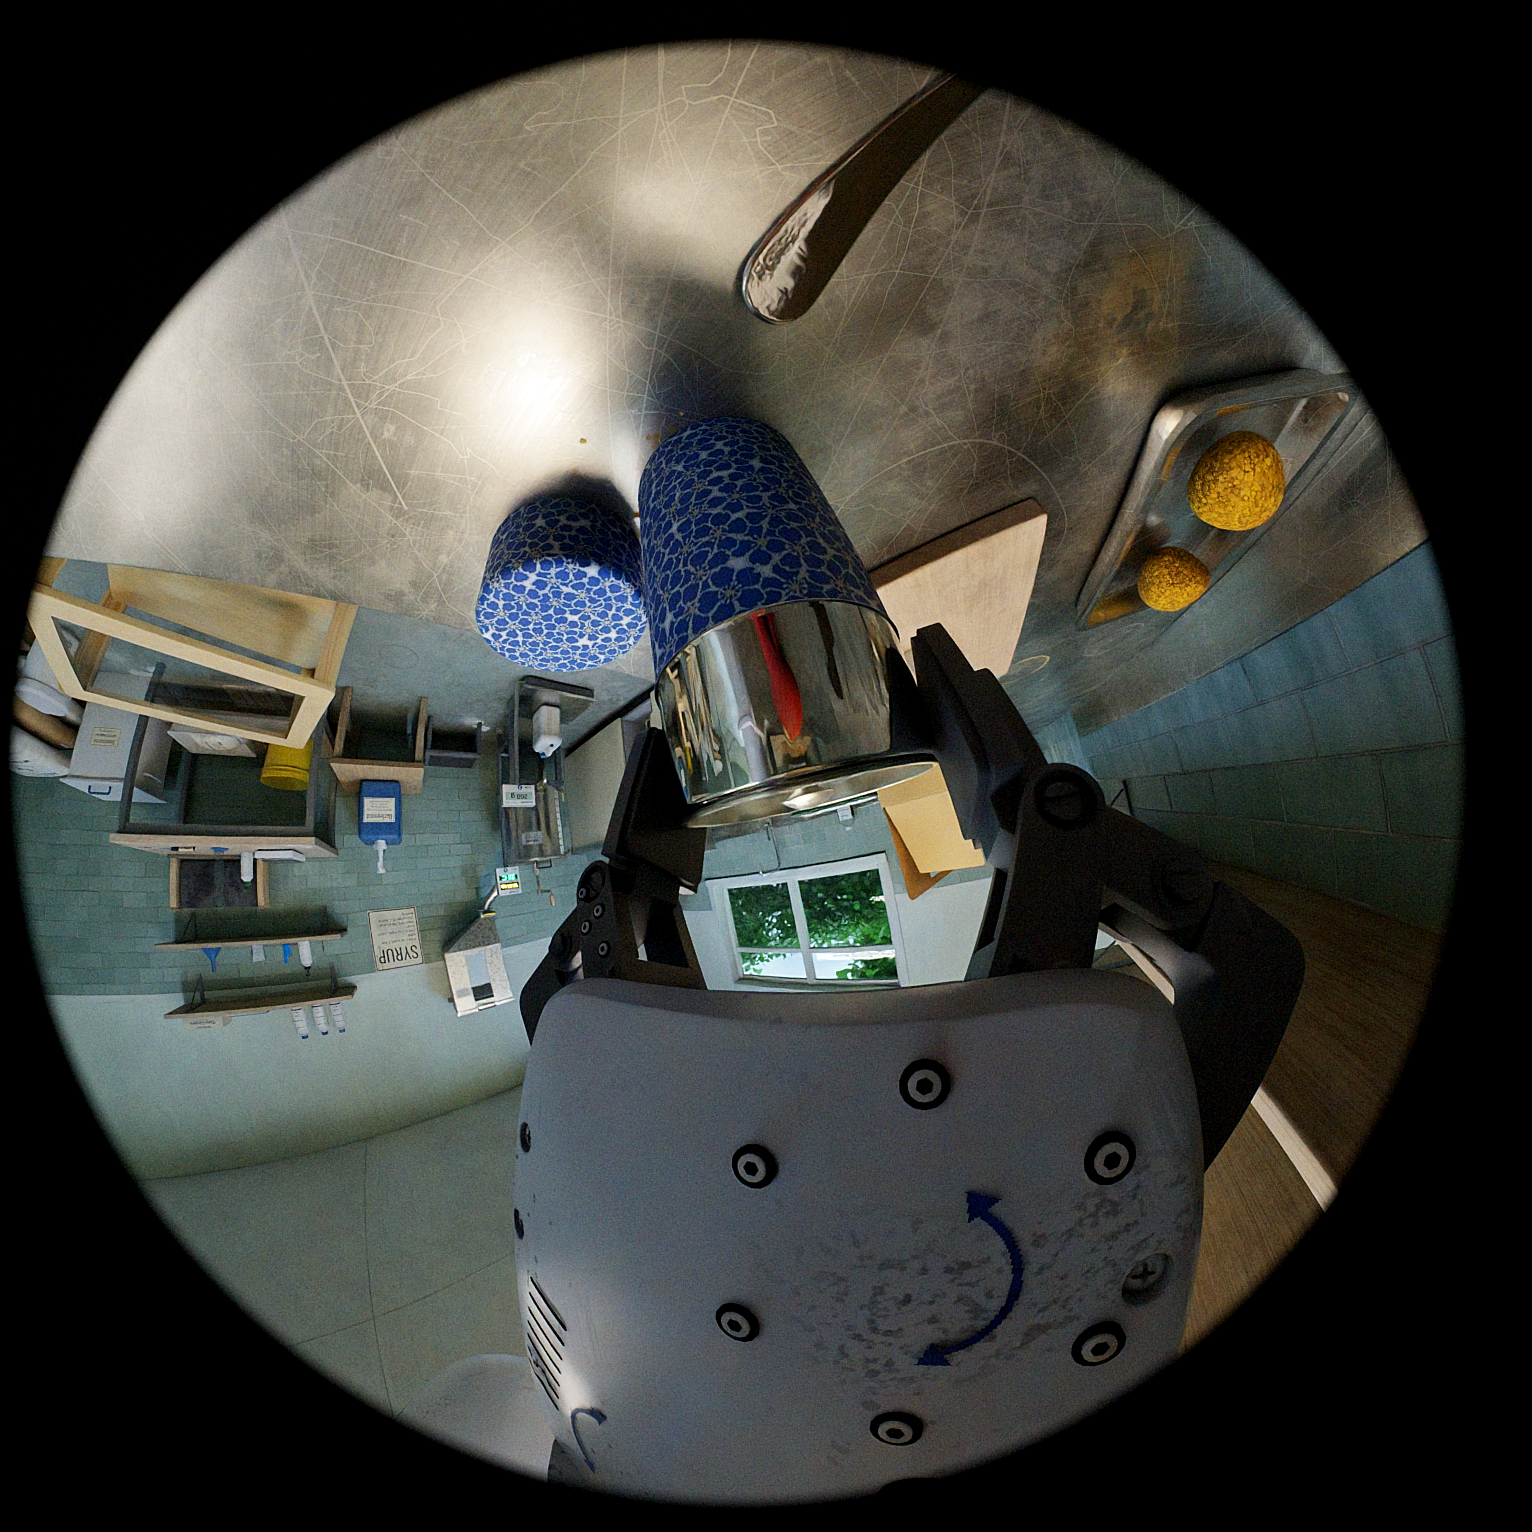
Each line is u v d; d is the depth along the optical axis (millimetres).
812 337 51
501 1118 1095
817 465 98
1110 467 74
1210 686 201
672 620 69
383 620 825
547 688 1580
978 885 1318
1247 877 151
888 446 89
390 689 1185
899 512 123
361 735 1343
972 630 212
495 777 2060
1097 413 52
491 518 87
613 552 98
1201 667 201
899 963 1507
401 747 1552
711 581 62
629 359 52
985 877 1304
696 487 69
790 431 83
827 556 62
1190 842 290
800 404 73
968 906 1342
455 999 1250
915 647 62
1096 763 644
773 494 65
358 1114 652
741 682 57
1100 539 124
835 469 100
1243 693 146
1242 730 158
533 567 83
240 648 481
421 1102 952
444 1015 1302
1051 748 998
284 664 689
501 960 1540
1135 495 77
